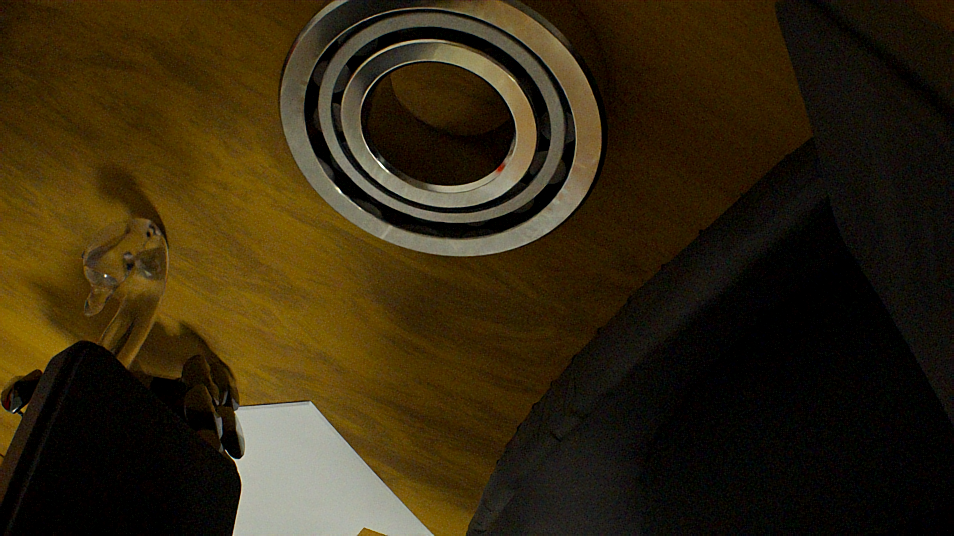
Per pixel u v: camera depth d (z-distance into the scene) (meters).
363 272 0.156
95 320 0.189
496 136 0.121
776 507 0.105
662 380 0.139
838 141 0.058
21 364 0.219
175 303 0.176
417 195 0.117
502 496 0.132
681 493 0.137
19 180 0.153
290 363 0.184
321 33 0.097
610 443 0.156
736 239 0.086
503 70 0.099
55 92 0.133
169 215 0.153
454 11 0.092
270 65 0.122
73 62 0.127
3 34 0.123
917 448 0.086
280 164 0.138
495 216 0.119
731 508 0.116
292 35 0.117
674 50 0.109
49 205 0.158
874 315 0.104
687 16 0.104
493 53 0.099
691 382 0.142
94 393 0.076
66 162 0.147
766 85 0.110
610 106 0.118
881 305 0.103
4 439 0.277
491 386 0.177
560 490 0.173
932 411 0.086
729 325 0.126
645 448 0.162
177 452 0.085
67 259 0.172
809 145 0.084
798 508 0.100
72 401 0.072
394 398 0.187
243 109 0.130
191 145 0.138
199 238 0.157
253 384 0.195
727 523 0.116
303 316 0.170
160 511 0.077
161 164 0.143
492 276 0.150
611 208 0.133
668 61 0.110
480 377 0.175
